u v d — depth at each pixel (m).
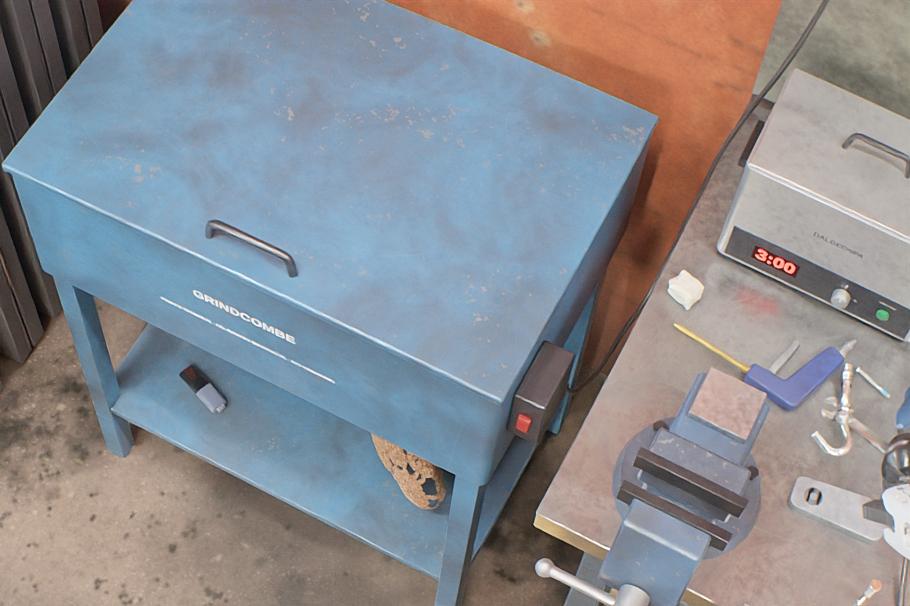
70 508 2.733
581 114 1.958
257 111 1.989
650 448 1.558
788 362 1.768
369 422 2.042
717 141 2.086
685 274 1.798
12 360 2.872
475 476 2.002
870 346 1.770
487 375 1.801
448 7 2.166
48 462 2.775
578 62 2.112
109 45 2.055
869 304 1.737
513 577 2.624
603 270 2.140
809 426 1.730
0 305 2.660
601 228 1.918
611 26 2.013
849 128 1.677
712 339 1.787
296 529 2.689
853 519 1.662
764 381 1.739
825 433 1.725
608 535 1.689
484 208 1.902
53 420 2.812
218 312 2.010
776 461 1.714
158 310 2.109
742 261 1.810
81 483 2.753
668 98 2.069
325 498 2.498
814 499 1.676
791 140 1.674
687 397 1.644
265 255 1.891
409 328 1.834
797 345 1.761
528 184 1.914
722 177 1.887
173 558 2.680
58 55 2.431
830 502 1.673
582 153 1.931
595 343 2.708
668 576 1.535
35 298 2.854
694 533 1.513
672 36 1.962
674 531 1.515
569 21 2.051
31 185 1.992
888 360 1.761
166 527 2.706
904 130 1.672
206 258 1.895
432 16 2.203
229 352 2.098
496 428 1.874
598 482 1.718
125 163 1.966
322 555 2.665
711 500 1.540
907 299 1.690
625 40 2.020
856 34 1.717
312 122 1.976
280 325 1.944
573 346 2.456
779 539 1.673
